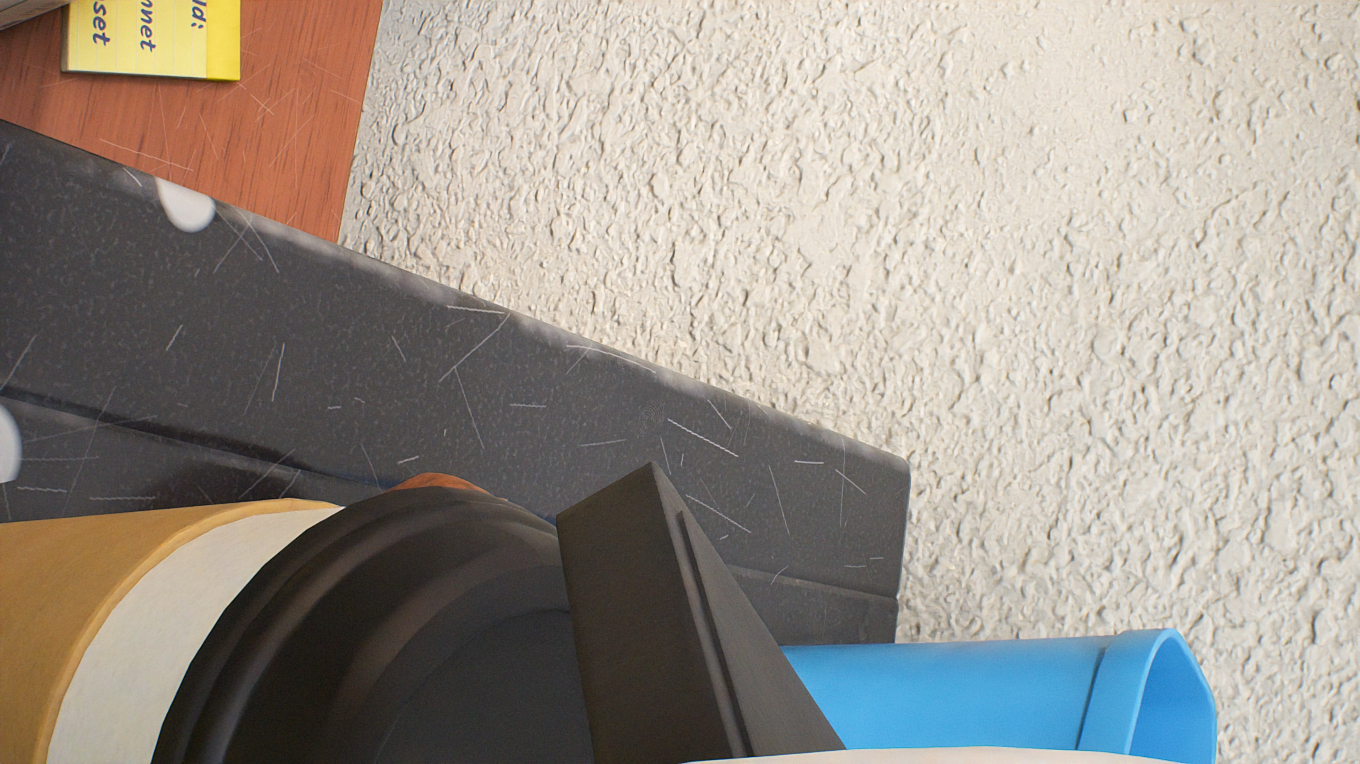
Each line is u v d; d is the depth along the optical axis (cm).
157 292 21.9
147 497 21.8
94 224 21.0
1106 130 44.9
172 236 22.1
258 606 11.7
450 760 12.1
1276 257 41.1
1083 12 46.1
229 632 11.5
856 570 38.9
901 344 47.5
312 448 24.5
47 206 20.3
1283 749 38.1
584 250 55.7
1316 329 40.0
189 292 22.4
